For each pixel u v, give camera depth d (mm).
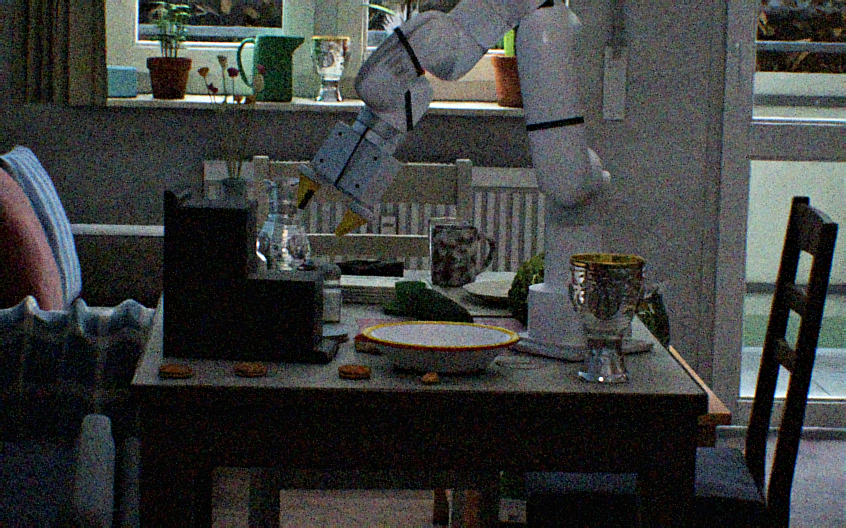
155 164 6616
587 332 3447
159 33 6492
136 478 2151
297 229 4332
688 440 3384
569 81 3522
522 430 3377
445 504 5791
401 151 6650
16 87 6355
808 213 4249
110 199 6621
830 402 6895
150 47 6656
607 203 6701
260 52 6483
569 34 3534
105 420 2291
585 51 6643
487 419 3372
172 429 3341
